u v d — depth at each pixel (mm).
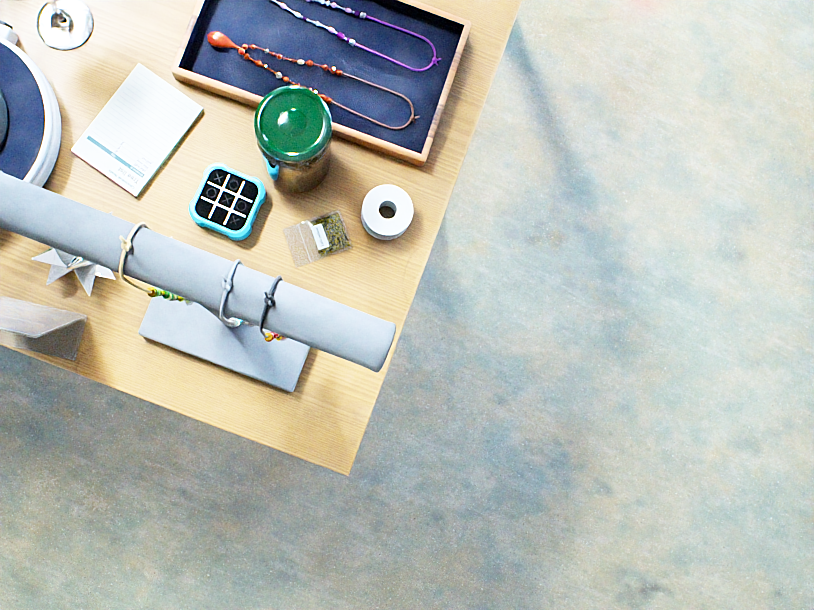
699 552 1771
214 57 999
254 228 984
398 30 1029
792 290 1864
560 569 1734
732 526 1785
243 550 1669
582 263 1817
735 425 1813
